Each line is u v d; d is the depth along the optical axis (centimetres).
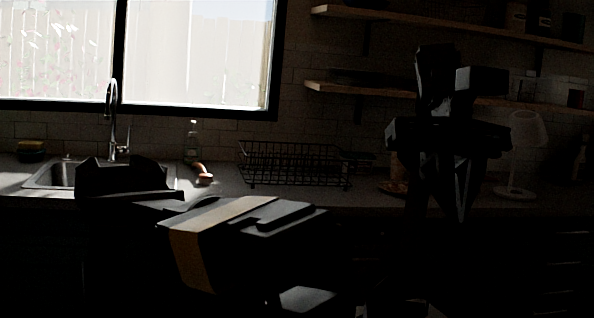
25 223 161.0
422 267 195.5
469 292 203.4
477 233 197.3
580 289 218.0
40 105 209.3
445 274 198.6
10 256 161.6
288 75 227.6
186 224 31.7
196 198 171.5
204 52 604.2
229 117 227.6
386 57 234.7
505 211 192.1
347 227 182.1
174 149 225.0
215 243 32.5
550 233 205.7
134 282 173.6
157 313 177.9
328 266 29.1
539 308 213.6
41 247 163.2
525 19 225.9
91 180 52.7
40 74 488.9
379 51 233.4
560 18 250.5
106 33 575.5
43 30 558.7
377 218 185.3
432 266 196.4
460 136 58.5
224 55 609.8
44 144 203.8
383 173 233.2
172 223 33.1
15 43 554.6
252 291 28.9
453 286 200.9
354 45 232.0
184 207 39.4
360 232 183.6
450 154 56.3
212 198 37.2
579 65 259.4
